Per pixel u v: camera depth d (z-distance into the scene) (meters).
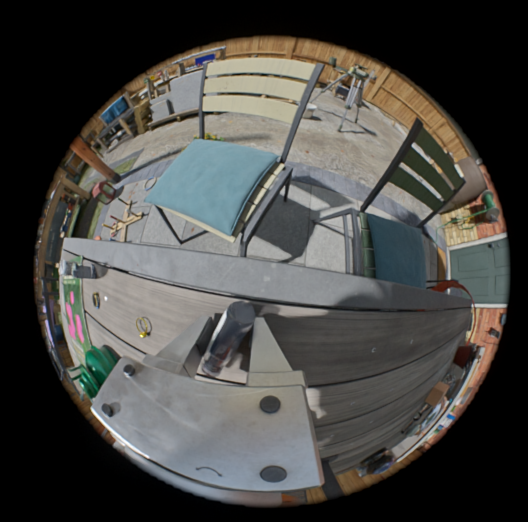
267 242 0.882
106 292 0.109
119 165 0.803
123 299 0.112
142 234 0.817
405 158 0.210
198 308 0.121
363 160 1.021
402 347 0.136
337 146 1.005
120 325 0.109
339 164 0.983
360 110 1.210
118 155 0.806
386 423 0.127
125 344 0.108
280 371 0.063
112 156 0.787
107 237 0.770
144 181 0.835
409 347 0.137
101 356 0.077
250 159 0.381
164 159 0.863
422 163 0.190
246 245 0.474
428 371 0.142
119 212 0.796
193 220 0.407
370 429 0.123
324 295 0.131
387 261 0.401
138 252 0.118
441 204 0.285
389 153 1.105
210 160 0.368
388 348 0.134
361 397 0.127
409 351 0.137
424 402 0.140
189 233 0.847
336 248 0.917
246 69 0.111
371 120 1.196
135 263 0.117
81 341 0.082
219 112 0.935
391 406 0.129
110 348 0.102
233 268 0.126
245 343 0.122
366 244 0.449
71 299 0.086
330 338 0.129
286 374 0.059
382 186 0.336
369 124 1.157
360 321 0.132
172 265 0.121
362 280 0.135
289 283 0.129
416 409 0.136
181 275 0.122
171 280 0.121
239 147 0.385
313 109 0.860
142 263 0.118
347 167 0.988
